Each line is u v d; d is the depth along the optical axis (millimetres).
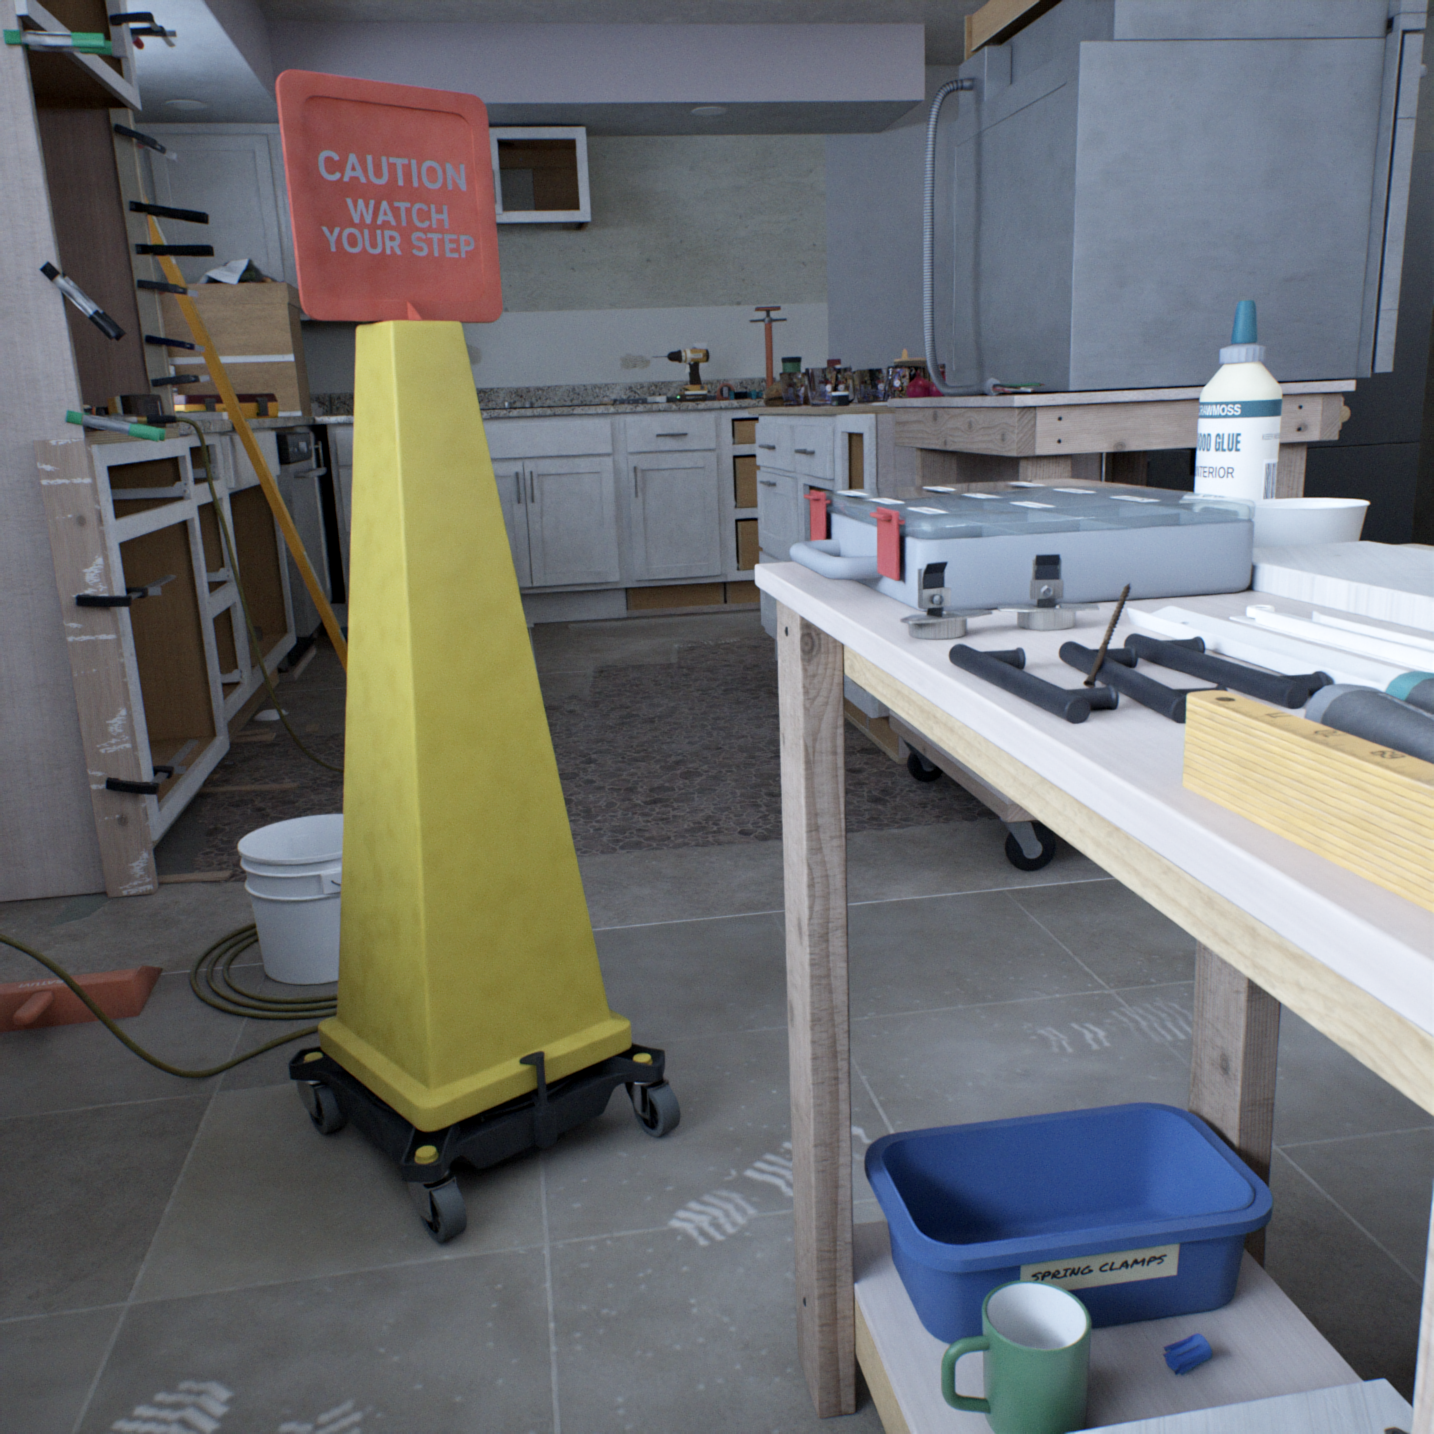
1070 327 2358
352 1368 1327
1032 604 785
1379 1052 424
